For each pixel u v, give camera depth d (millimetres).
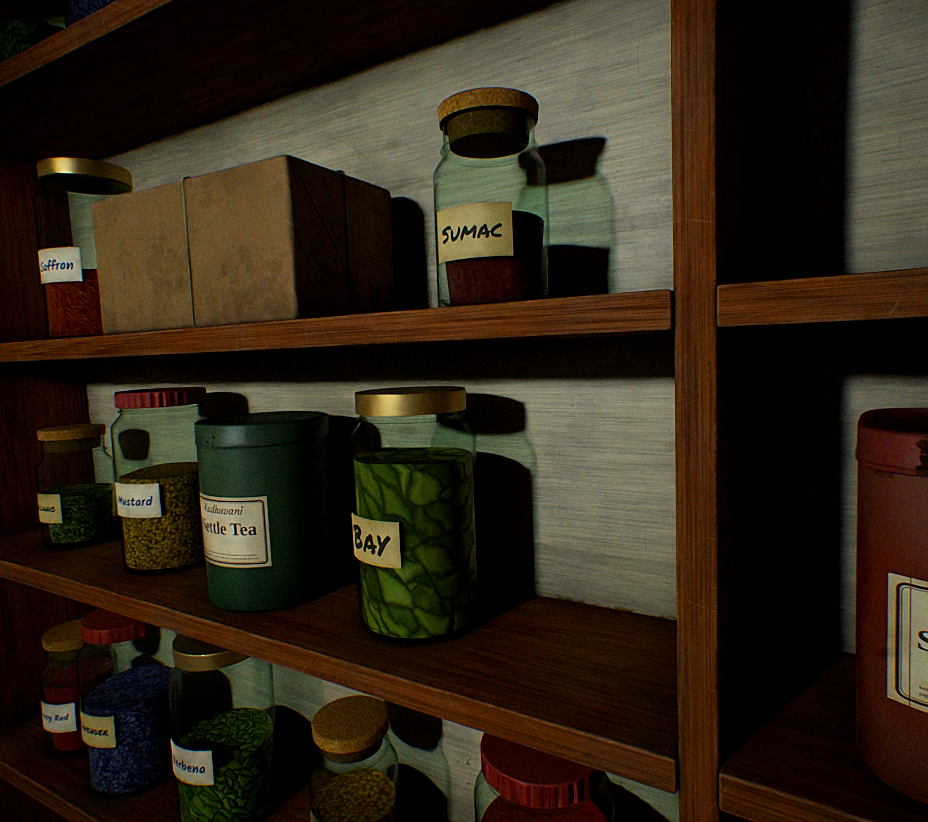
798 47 397
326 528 553
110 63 546
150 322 523
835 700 360
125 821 624
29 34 651
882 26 375
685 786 316
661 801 492
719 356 296
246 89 606
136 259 524
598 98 465
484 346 535
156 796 657
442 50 529
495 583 552
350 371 615
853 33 382
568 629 463
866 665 300
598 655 422
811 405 412
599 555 499
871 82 380
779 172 409
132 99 620
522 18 489
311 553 535
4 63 578
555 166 487
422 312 367
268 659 469
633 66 450
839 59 387
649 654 421
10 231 786
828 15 388
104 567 645
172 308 508
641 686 382
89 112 649
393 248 574
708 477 296
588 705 364
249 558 511
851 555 408
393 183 568
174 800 649
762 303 273
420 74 542
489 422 540
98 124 682
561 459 508
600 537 497
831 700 360
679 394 299
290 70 569
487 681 395
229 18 480
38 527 815
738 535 367
